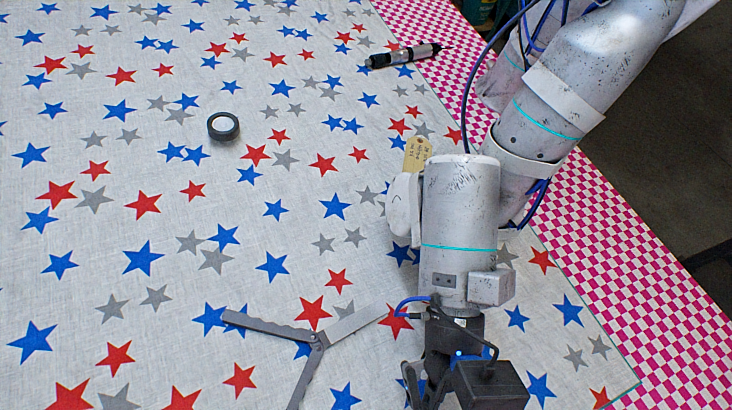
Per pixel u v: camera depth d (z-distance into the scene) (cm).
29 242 57.8
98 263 58.0
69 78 76.7
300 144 78.5
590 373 63.0
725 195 208.6
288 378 54.2
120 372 50.9
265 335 56.8
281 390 53.2
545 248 75.5
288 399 52.8
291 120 81.7
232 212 67.0
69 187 63.9
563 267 73.9
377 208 73.3
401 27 109.9
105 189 64.9
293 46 95.7
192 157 71.8
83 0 90.5
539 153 49.3
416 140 85.3
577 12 75.2
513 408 39.6
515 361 61.8
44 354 50.4
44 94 73.4
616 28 41.0
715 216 197.6
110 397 49.2
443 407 55.9
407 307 63.4
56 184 63.8
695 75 278.2
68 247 58.5
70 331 52.4
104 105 74.6
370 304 61.3
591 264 75.6
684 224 190.0
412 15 114.6
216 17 96.3
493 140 52.5
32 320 52.3
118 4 92.0
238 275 61.0
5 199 60.8
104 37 85.0
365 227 70.4
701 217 195.2
